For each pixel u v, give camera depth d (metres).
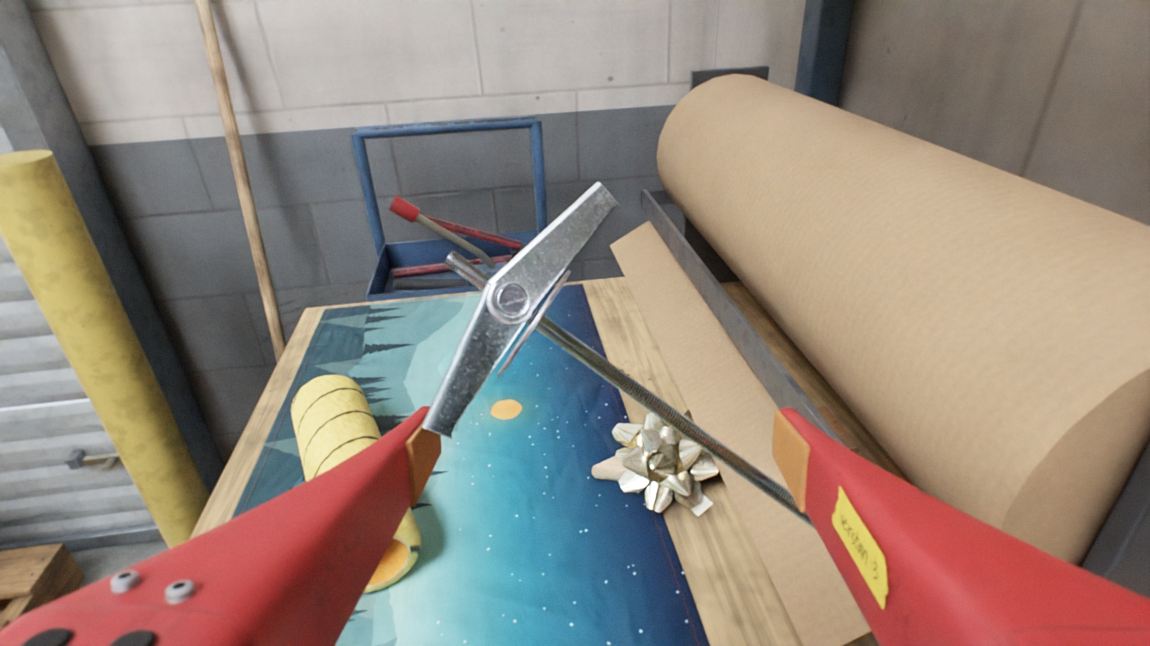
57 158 1.159
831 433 0.388
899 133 0.489
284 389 0.720
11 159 0.962
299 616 0.081
